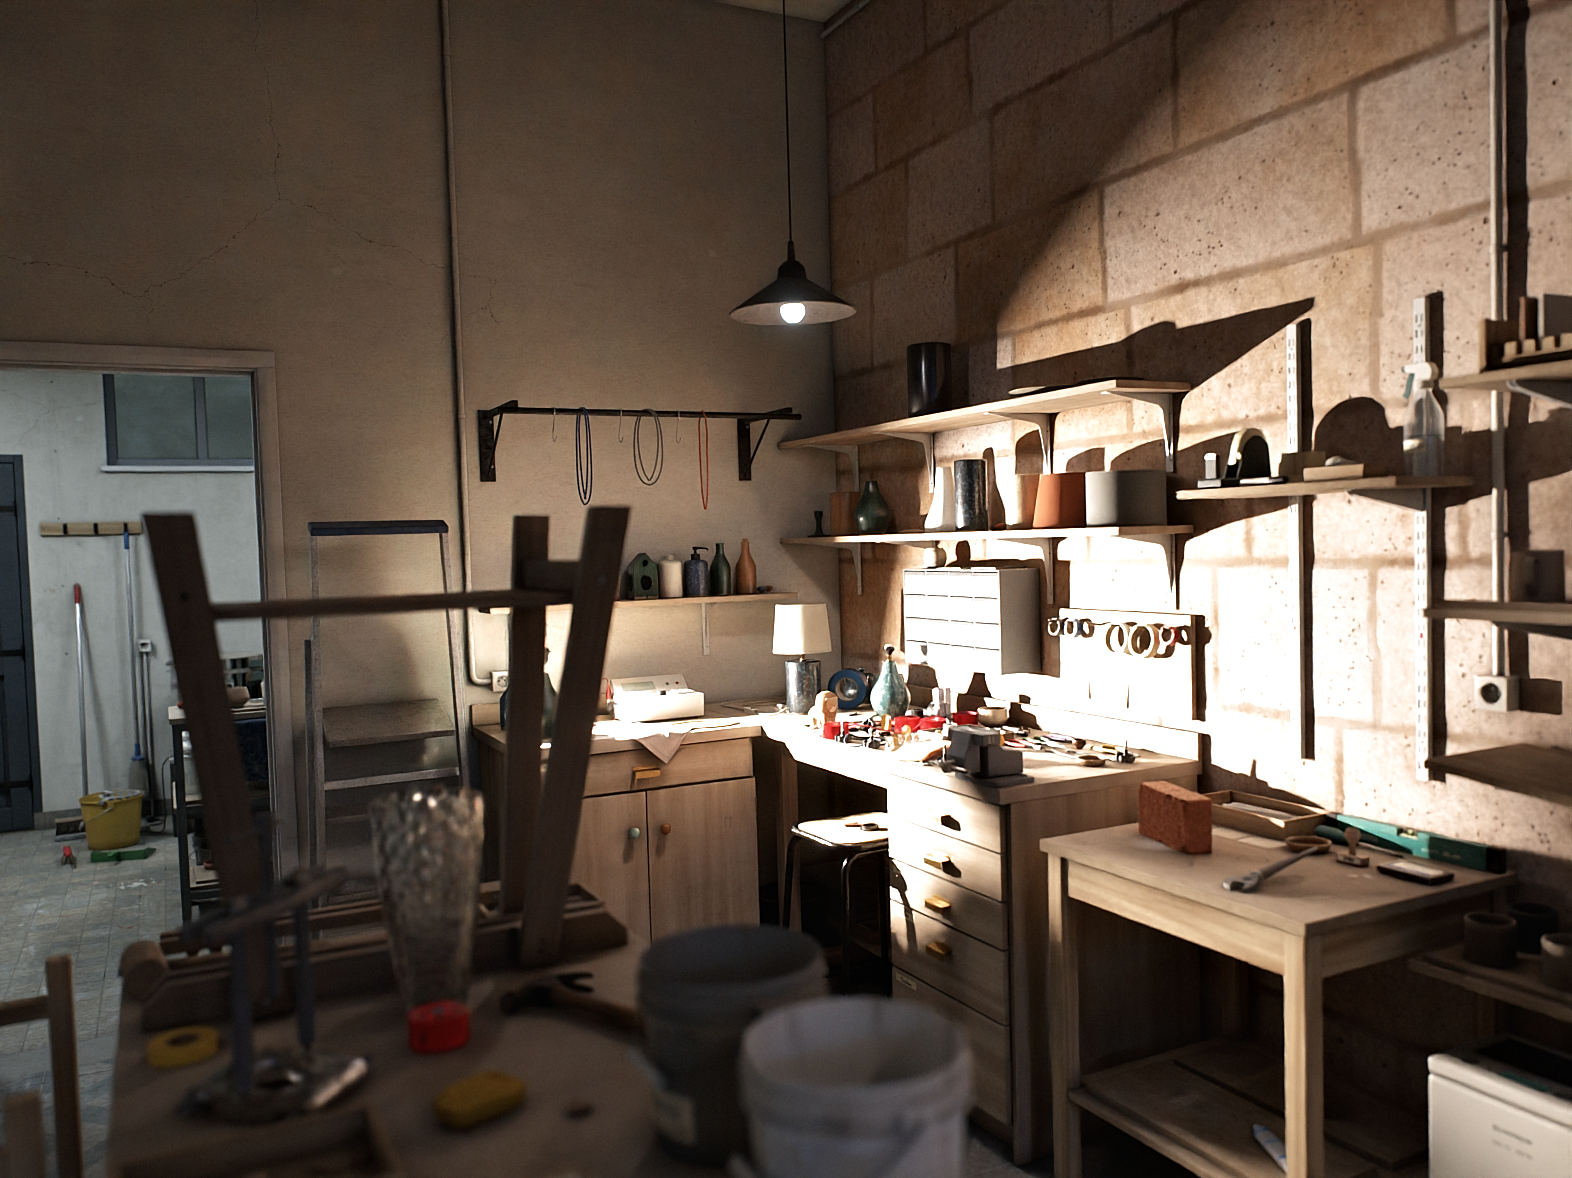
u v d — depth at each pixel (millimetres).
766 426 4372
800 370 4652
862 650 4626
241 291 3762
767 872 4643
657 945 1384
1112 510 3075
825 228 4685
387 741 3753
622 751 3744
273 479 3804
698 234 4447
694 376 4454
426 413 4024
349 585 3928
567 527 4252
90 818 6270
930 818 3064
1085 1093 2718
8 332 3488
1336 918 2149
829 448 4532
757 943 1429
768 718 4075
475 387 4095
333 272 3882
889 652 3956
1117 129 3289
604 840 3723
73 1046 1939
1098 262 3380
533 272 4174
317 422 3872
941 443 4093
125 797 6342
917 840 3171
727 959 1432
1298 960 2144
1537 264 2310
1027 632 3647
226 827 1615
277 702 3828
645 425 4373
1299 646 2816
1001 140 3732
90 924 5013
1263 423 2903
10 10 3469
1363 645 2685
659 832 3804
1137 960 3031
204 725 1572
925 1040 1163
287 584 3844
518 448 4167
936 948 3080
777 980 1251
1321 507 2767
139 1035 1655
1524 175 2323
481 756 4093
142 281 3639
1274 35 2820
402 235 3975
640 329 4355
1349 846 2475
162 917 5082
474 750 4125
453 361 4060
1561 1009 1976
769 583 4615
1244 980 2982
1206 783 3113
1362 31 2619
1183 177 3087
